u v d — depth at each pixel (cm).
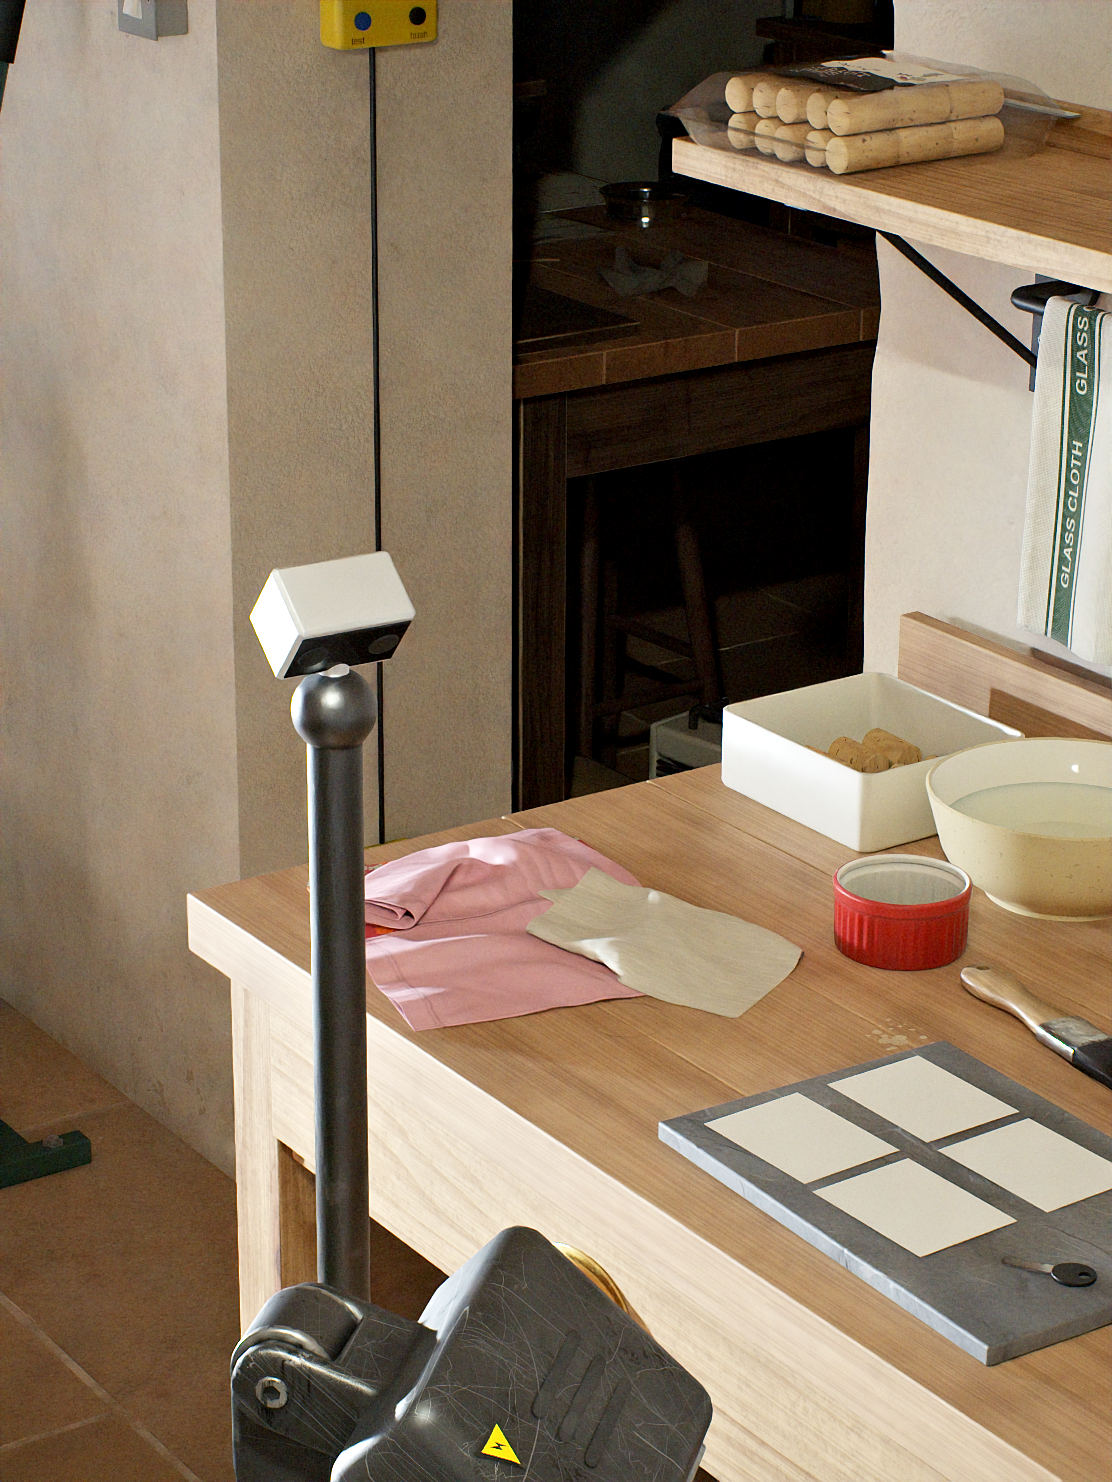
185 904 384.3
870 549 271.5
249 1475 79.7
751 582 593.7
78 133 369.6
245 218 348.8
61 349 383.1
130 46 356.1
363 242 357.6
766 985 220.6
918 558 266.2
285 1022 229.8
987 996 217.6
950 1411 173.6
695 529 475.5
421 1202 219.0
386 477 367.7
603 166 710.6
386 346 362.9
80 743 398.9
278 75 346.2
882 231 236.1
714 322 405.2
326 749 111.4
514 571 400.3
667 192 461.7
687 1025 215.2
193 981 386.4
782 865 239.6
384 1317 80.1
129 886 395.5
